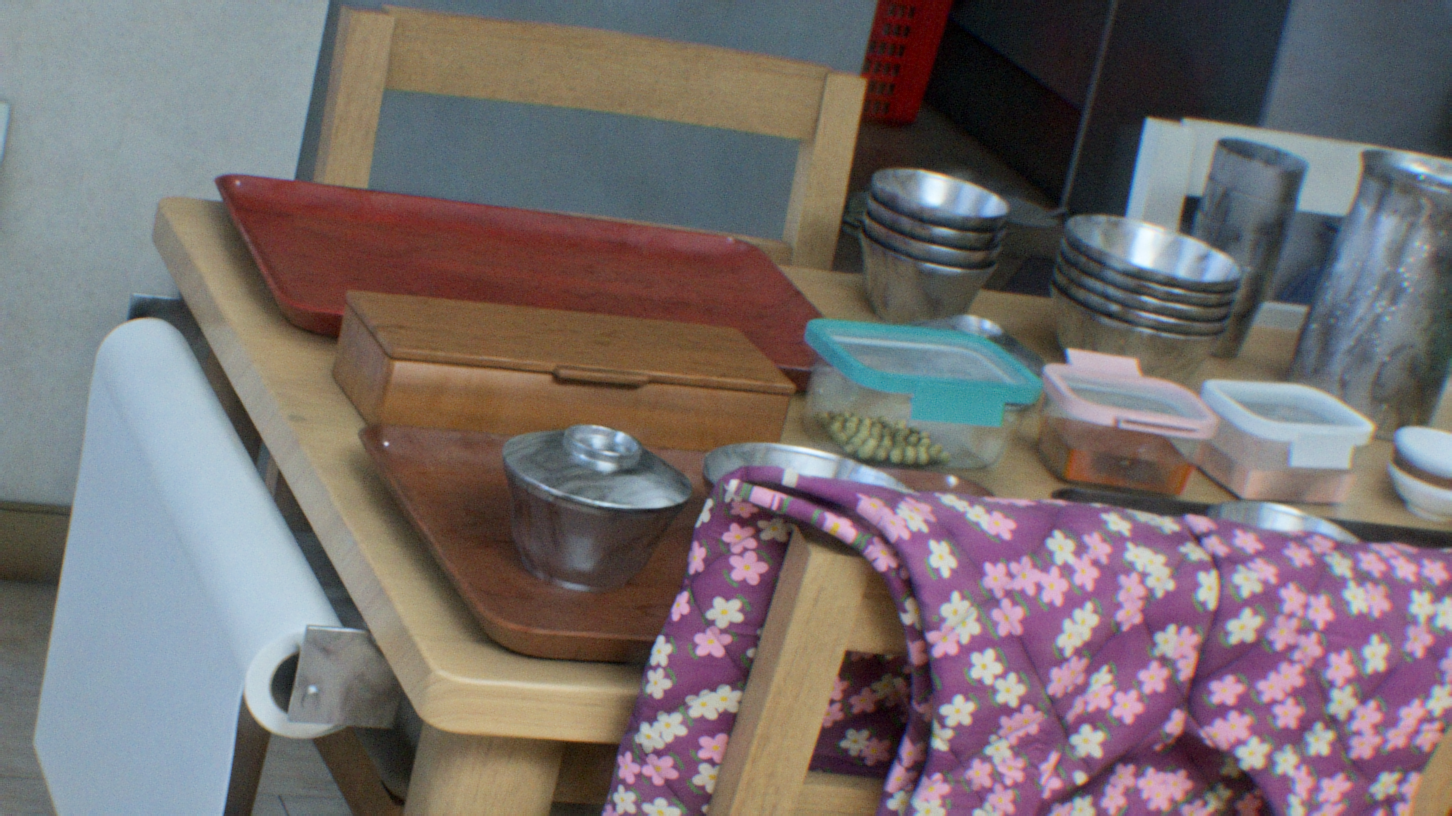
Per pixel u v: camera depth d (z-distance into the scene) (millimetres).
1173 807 1844
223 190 2496
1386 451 2572
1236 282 2538
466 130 3671
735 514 1770
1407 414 2589
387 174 3668
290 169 3615
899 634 1782
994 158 6378
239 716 2768
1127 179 5874
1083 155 6030
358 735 2456
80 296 3611
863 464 2086
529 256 2555
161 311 2439
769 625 1788
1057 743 1771
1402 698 1796
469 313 2230
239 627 2013
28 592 3686
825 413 2332
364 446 2074
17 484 3675
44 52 3497
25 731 3378
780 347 2472
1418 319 2564
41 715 2501
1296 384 2624
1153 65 5814
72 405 3656
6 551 3692
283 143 3601
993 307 2708
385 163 3663
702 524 1776
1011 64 6365
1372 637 1790
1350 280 2578
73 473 3687
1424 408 2596
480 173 3694
